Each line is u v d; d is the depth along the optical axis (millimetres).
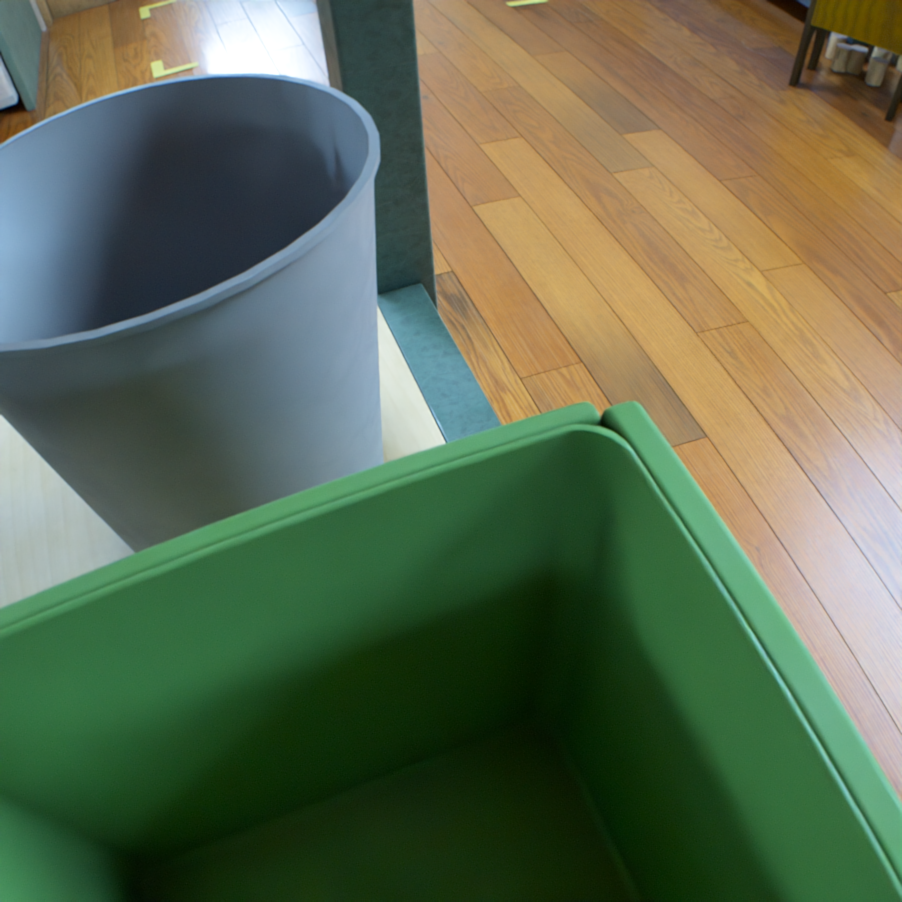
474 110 1180
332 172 394
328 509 236
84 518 530
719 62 1306
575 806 432
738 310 929
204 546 230
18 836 302
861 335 914
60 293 421
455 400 578
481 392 582
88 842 352
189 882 410
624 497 259
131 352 278
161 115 382
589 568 313
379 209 565
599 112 1180
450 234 997
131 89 366
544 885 412
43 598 221
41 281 404
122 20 1490
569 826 427
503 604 329
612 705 347
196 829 394
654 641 278
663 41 1349
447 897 409
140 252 447
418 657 337
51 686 246
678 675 268
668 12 1436
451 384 586
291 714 333
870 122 1210
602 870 416
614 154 1109
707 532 232
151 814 358
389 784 437
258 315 297
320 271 309
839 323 923
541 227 1006
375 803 432
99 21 1500
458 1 1453
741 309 929
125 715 280
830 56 1339
